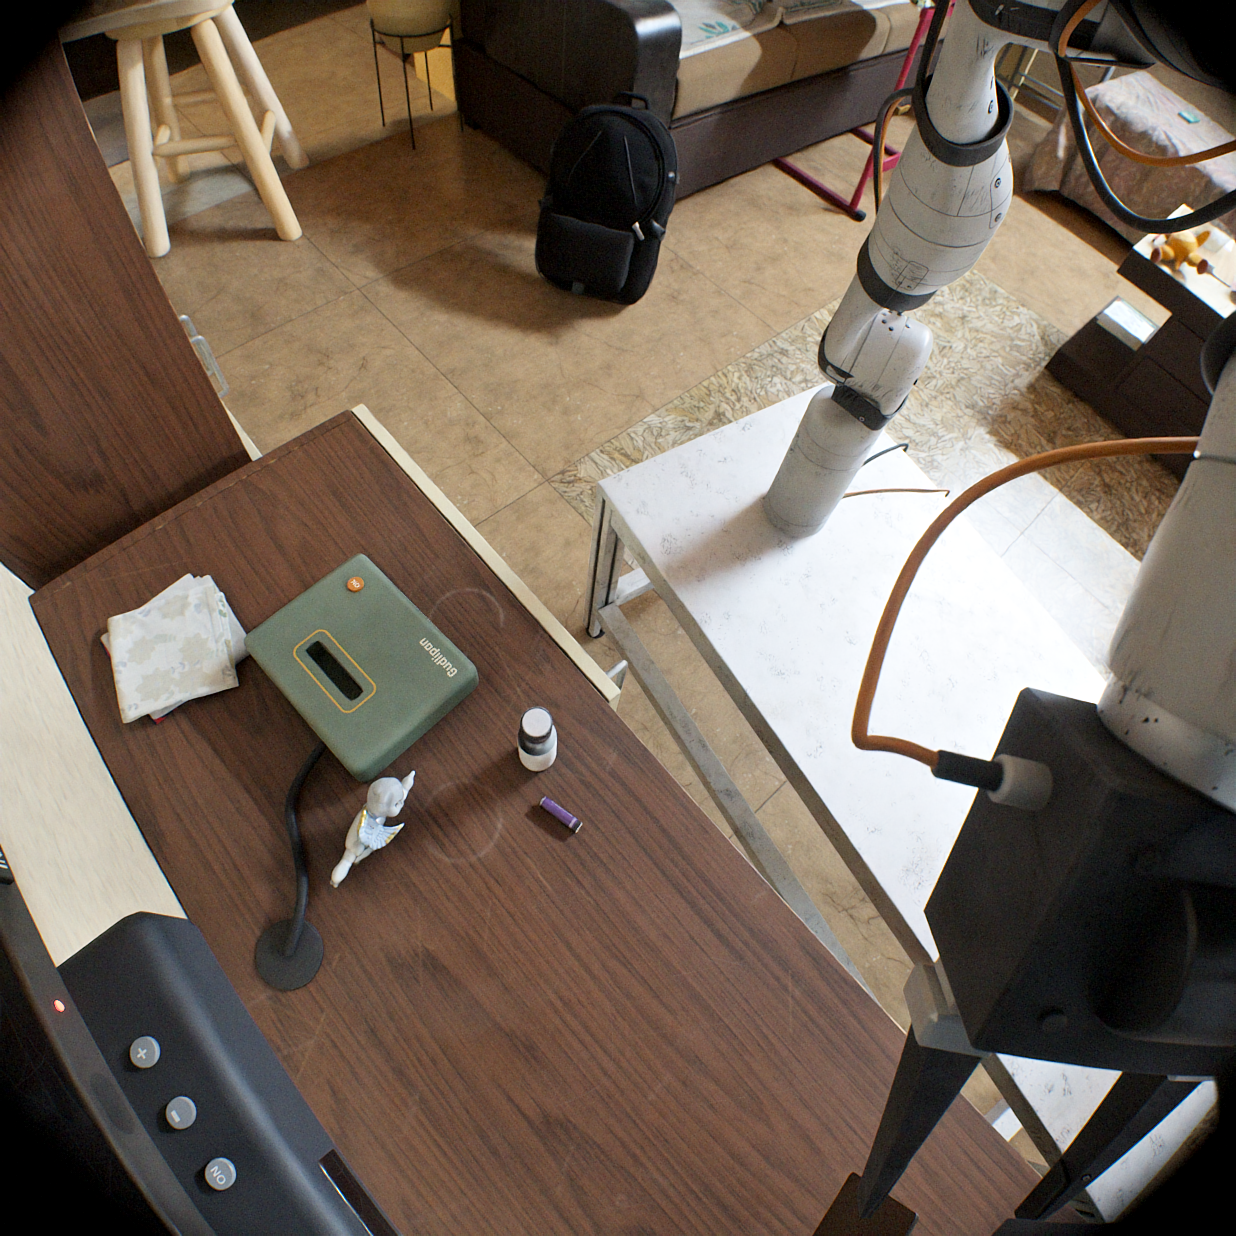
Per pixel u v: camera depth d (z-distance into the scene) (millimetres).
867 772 802
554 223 1617
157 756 642
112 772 629
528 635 740
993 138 412
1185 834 127
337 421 852
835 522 969
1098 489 1687
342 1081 534
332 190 1971
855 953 1132
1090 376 1761
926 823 779
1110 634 1482
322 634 668
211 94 1728
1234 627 121
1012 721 173
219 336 1654
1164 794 126
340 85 2285
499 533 1455
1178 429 1647
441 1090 539
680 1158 530
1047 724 156
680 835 657
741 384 1727
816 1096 560
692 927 619
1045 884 140
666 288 1874
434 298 1775
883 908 763
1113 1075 659
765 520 959
